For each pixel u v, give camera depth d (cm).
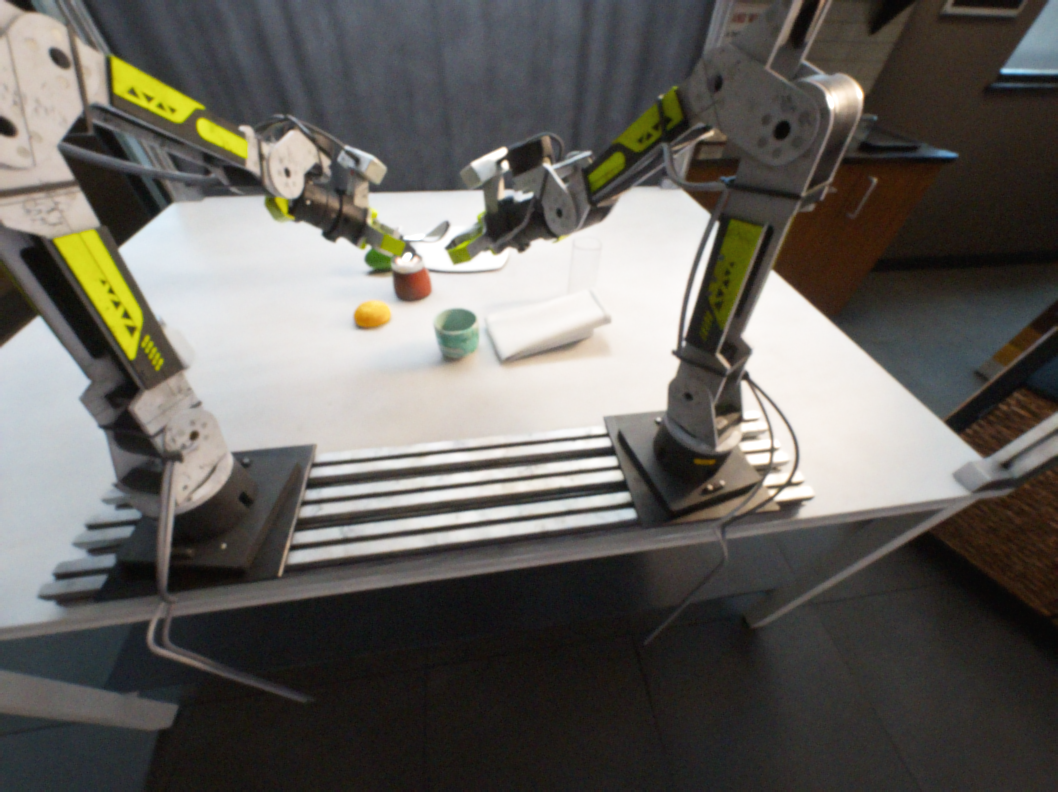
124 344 33.0
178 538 44.7
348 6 102.5
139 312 33.7
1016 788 97.8
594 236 116.0
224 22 101.2
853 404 71.4
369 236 57.9
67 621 45.0
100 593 42.3
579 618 100.2
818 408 70.5
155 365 35.8
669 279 100.1
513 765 98.2
